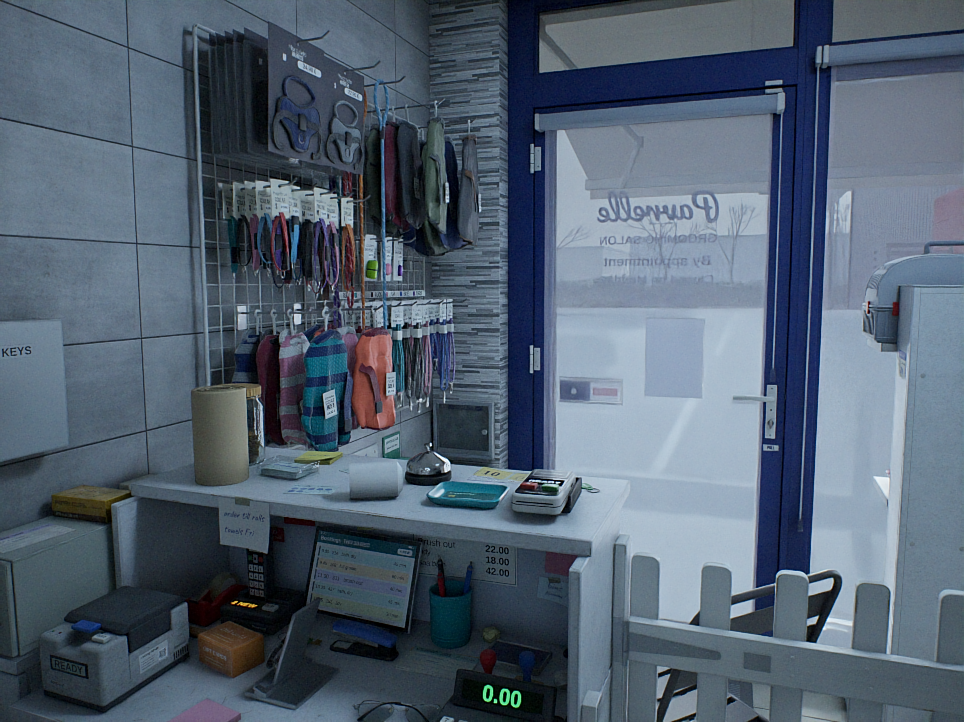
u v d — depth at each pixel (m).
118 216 1.458
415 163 2.264
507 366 2.919
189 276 1.650
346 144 1.871
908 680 1.052
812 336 2.506
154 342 1.559
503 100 2.769
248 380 1.696
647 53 3.142
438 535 1.091
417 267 2.772
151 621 1.151
